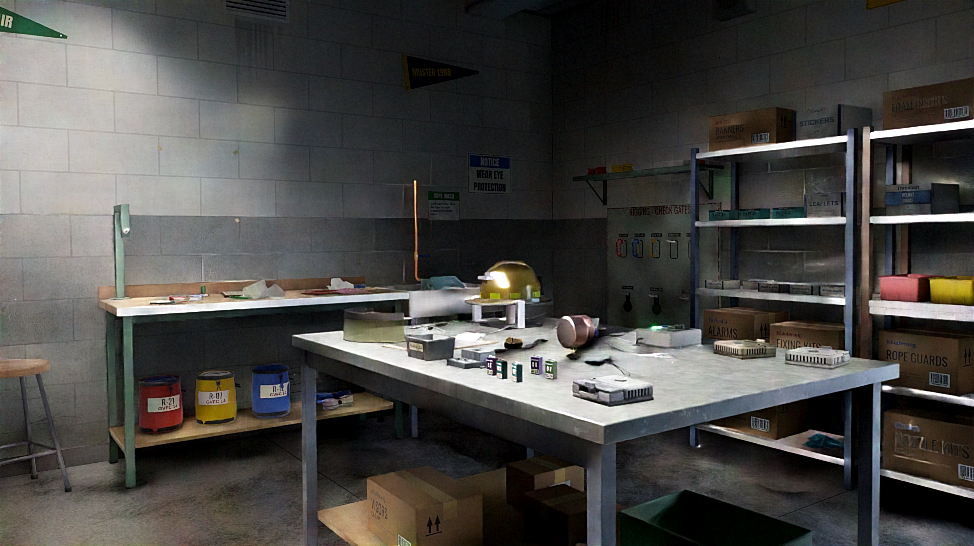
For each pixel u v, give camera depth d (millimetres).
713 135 4108
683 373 1876
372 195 4890
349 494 3470
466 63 5296
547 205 5754
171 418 3827
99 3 3944
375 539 2457
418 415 5003
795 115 3733
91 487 3593
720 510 2318
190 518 3185
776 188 4191
